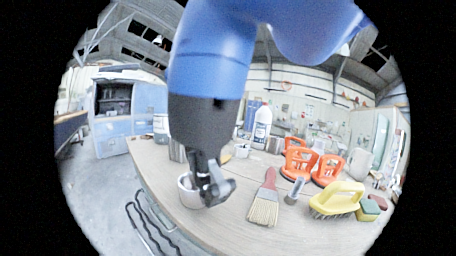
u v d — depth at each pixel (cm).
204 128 7.5
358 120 228.6
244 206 16.5
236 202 17.4
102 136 81.6
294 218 12.6
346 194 14.1
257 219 12.7
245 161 36.5
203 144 8.2
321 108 398.6
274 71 510.1
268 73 529.5
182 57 5.0
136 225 37.0
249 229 11.4
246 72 7.4
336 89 343.7
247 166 33.0
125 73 103.9
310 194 18.7
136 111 143.4
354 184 8.3
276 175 28.6
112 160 96.4
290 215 13.5
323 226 8.4
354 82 252.6
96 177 44.4
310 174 27.3
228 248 7.9
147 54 449.8
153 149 32.1
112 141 102.5
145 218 49.6
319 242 5.6
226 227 11.6
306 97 449.1
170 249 32.6
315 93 418.0
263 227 11.6
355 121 254.0
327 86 371.9
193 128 7.4
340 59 216.4
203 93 6.2
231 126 9.2
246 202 17.6
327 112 383.3
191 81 5.7
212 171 9.0
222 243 8.6
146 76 771.1
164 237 39.9
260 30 269.5
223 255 7.3
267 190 19.5
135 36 242.9
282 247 7.3
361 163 17.8
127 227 28.6
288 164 27.8
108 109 107.0
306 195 18.6
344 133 301.0
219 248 7.7
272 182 22.7
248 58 6.7
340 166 19.9
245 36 5.1
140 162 22.0
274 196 17.6
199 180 11.2
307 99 431.2
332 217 9.4
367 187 11.1
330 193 10.5
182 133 7.6
